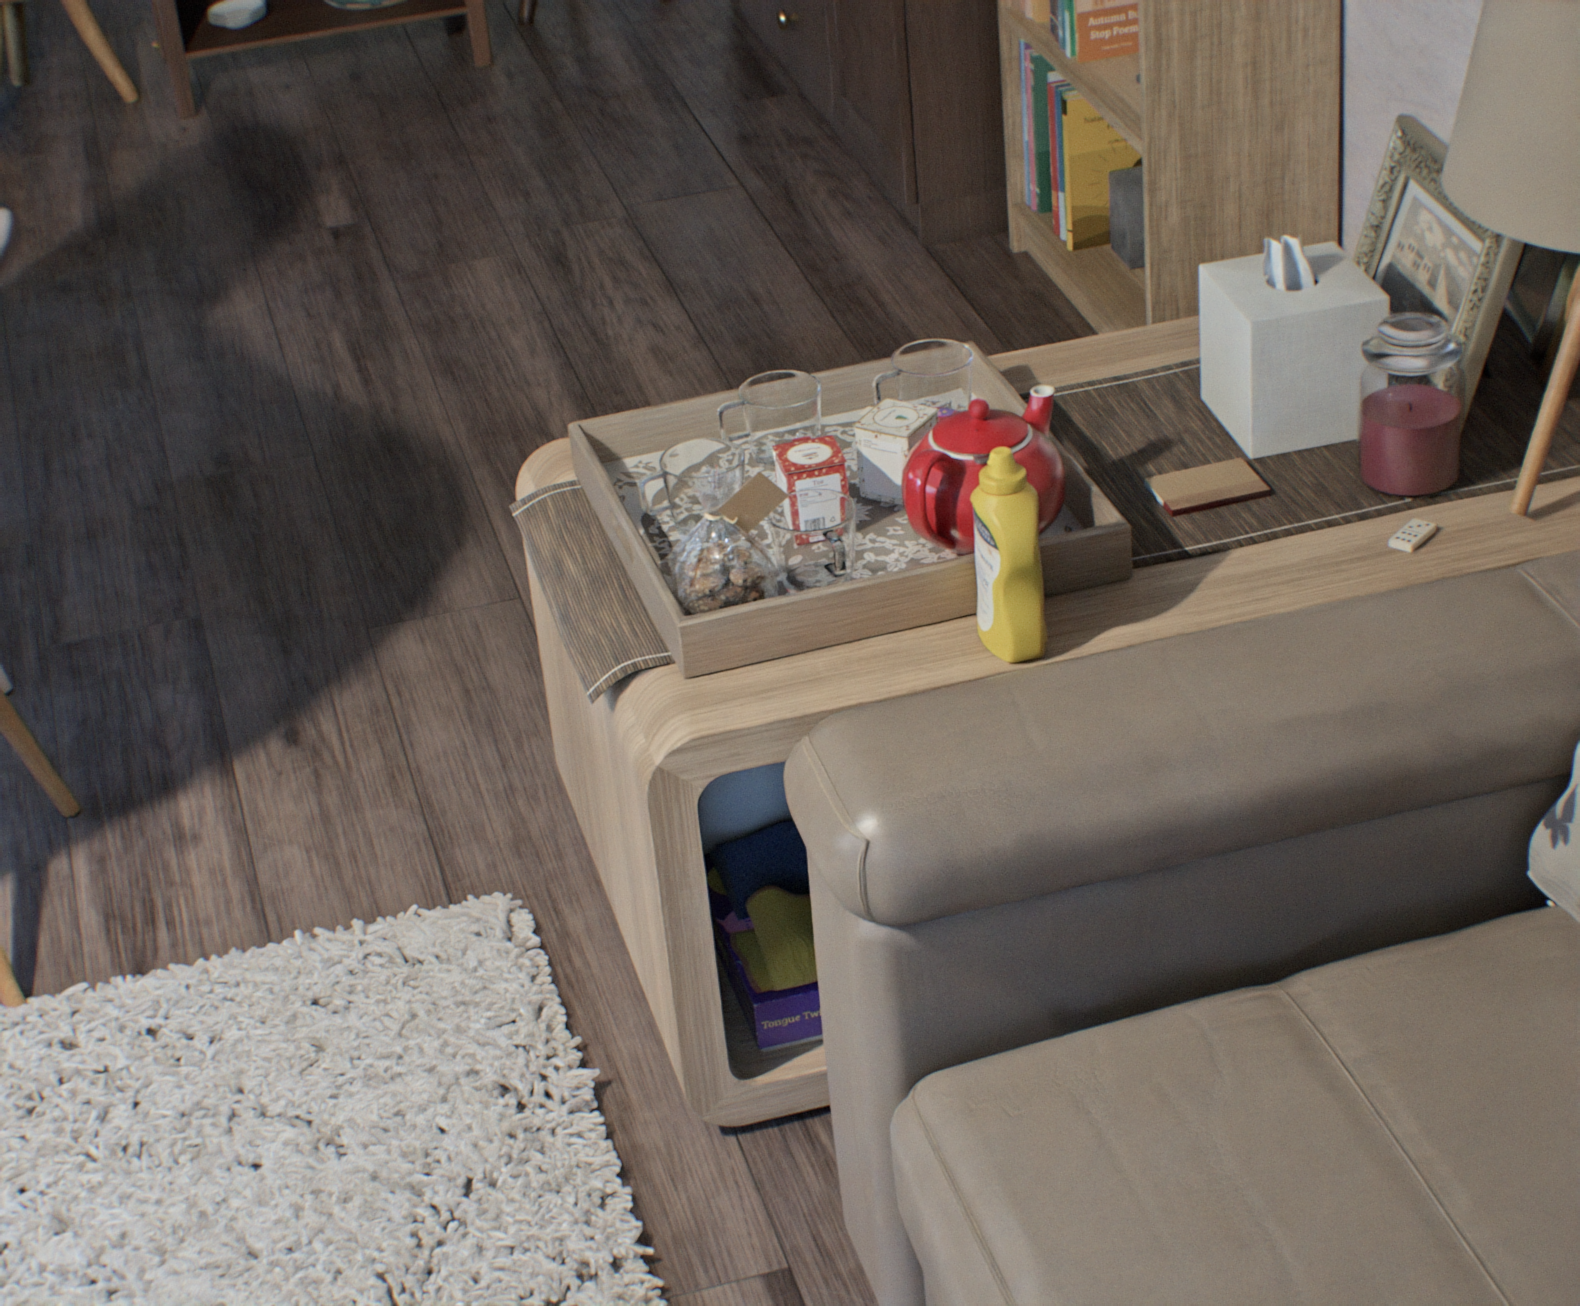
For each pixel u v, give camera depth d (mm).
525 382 4352
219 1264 2795
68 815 3483
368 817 3439
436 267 4720
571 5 5693
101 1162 2927
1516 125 2709
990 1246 2180
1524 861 2490
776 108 5171
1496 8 2718
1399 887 2469
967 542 2843
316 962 3178
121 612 3881
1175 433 3093
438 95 5350
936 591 2799
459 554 3940
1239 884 2424
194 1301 2756
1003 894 2353
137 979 3191
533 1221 2808
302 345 4518
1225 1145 2200
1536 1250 2078
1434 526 2883
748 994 2916
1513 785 2443
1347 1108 2221
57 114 5420
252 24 5404
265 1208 2851
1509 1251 2082
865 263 4606
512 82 5376
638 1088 2996
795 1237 2797
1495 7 2720
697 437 3130
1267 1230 2124
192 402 4383
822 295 4522
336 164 5114
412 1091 2978
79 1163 2921
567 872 3317
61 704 3701
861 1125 2502
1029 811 2335
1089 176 4344
